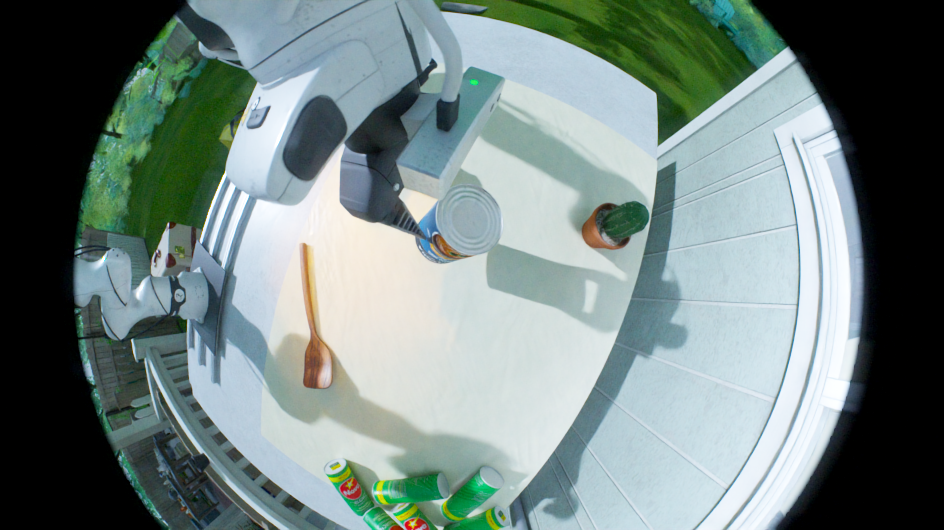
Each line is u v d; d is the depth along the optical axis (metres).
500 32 0.449
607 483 0.424
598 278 0.420
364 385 0.411
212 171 1.226
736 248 0.331
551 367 0.414
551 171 0.428
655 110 0.442
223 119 1.251
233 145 0.057
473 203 0.255
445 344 0.415
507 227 0.423
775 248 0.193
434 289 0.418
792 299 0.130
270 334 0.413
